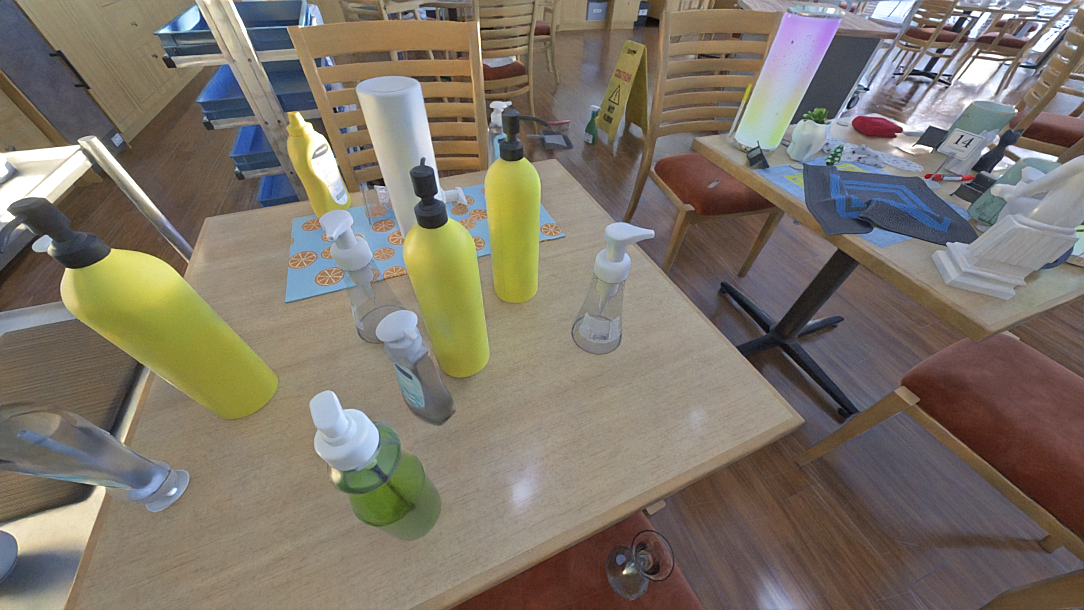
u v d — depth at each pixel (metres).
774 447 1.162
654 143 1.505
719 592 0.902
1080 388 0.786
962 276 0.638
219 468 0.405
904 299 1.655
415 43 1.043
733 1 7.116
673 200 1.464
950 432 0.780
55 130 1.960
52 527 0.531
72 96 2.114
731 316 1.553
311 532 0.366
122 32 2.651
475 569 0.349
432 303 0.382
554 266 0.659
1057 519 0.667
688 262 1.797
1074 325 1.571
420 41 1.043
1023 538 1.000
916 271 0.677
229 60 1.094
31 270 1.633
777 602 0.892
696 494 1.059
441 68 1.086
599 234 0.730
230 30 1.053
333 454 0.218
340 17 4.593
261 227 0.714
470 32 1.041
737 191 1.351
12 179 0.592
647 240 1.915
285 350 0.516
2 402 0.655
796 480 1.093
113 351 0.738
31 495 0.553
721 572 0.931
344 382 0.484
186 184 2.184
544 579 0.534
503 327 0.557
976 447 0.742
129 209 1.986
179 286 0.340
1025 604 0.709
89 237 0.289
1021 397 0.766
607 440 0.440
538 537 0.369
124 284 0.302
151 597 0.327
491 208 0.471
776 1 2.374
